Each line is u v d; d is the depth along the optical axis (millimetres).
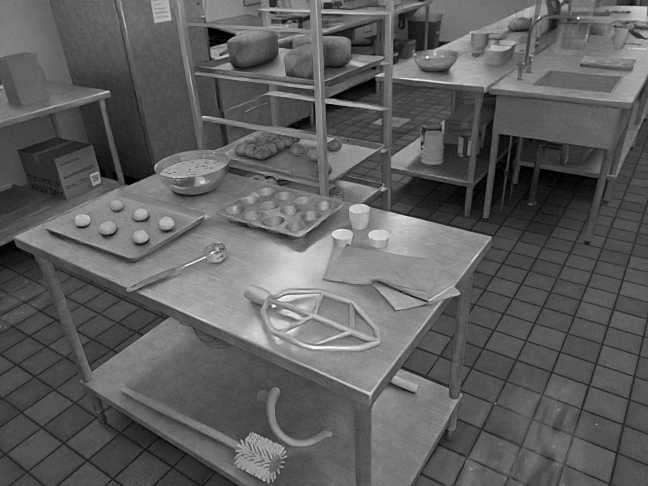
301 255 1583
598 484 1885
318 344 1208
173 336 2315
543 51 3985
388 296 1382
